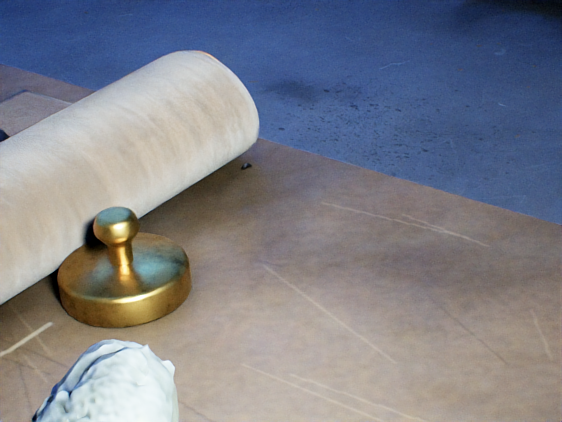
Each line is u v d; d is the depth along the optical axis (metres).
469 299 0.823
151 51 3.386
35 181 0.856
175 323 0.829
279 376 0.776
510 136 2.863
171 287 0.832
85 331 0.830
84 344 0.819
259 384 0.772
